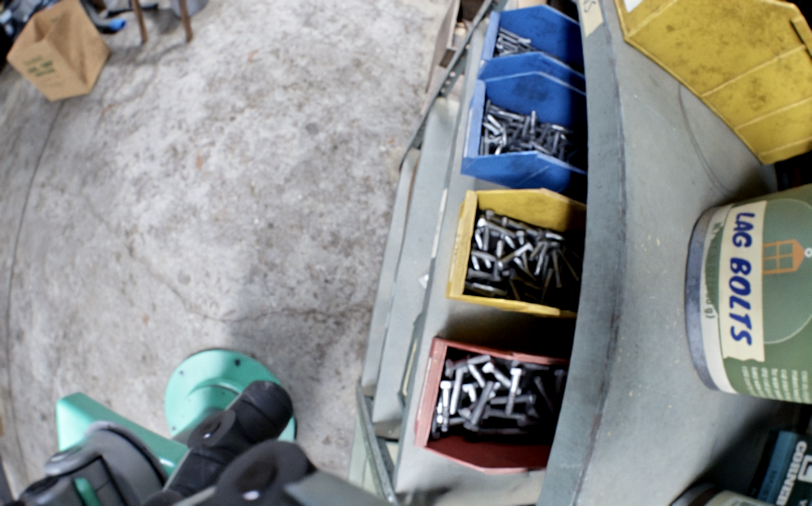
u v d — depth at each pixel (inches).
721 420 6.62
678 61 6.45
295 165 47.50
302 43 48.93
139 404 36.65
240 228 44.48
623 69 6.37
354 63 51.39
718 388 6.08
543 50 21.49
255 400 3.33
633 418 5.49
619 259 5.81
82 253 35.11
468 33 23.18
